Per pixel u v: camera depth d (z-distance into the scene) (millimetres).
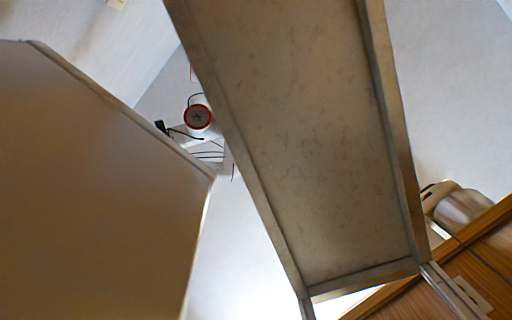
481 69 2140
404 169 604
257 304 3044
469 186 2523
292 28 532
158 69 2034
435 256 850
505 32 2044
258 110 590
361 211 688
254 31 533
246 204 2566
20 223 255
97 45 970
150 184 450
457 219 948
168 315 290
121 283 280
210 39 537
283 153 628
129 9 987
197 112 705
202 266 2835
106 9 857
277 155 629
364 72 564
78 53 897
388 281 725
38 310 214
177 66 2105
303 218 694
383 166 643
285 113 593
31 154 326
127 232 338
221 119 558
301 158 633
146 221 376
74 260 264
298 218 693
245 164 595
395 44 2065
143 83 1938
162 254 350
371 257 743
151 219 387
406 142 581
